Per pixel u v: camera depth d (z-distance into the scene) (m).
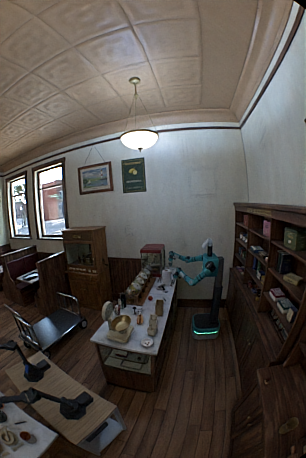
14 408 0.493
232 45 0.808
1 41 0.457
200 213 2.932
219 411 0.970
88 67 1.311
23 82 1.244
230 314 2.480
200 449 0.530
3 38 0.432
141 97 2.125
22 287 3.336
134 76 1.596
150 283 2.605
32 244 4.358
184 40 0.900
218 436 0.635
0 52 0.594
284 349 0.763
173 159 2.907
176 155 2.878
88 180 3.454
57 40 0.766
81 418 0.658
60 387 0.928
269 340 1.025
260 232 1.746
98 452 0.537
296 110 0.764
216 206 2.823
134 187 3.210
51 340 2.022
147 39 0.932
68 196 3.701
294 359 0.655
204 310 3.066
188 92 1.930
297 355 0.646
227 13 0.378
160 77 1.611
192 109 2.448
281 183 1.405
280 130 1.161
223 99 1.986
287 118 0.954
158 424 0.964
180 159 2.870
